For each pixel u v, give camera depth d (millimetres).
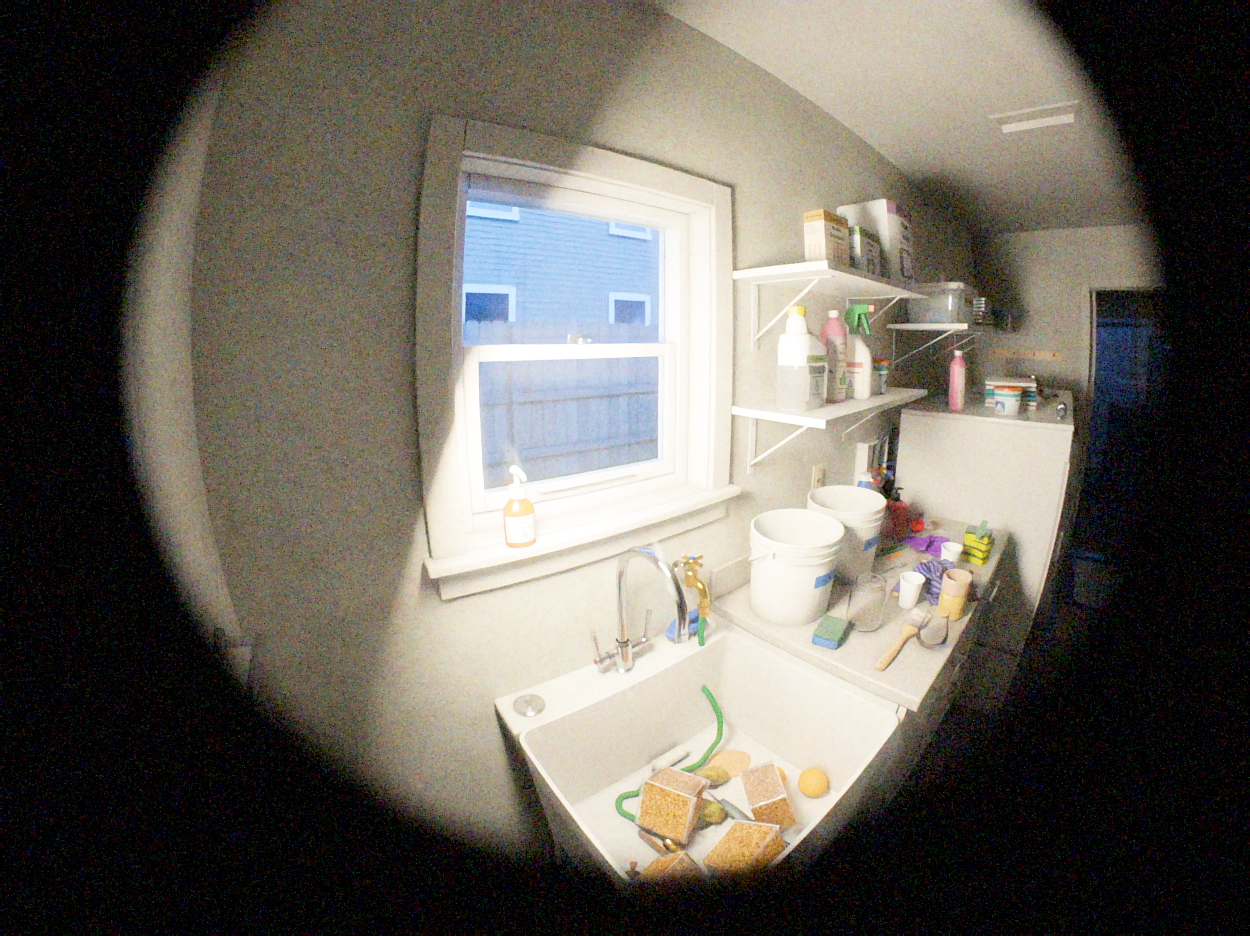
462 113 686
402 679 629
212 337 466
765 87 1212
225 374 480
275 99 488
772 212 1225
